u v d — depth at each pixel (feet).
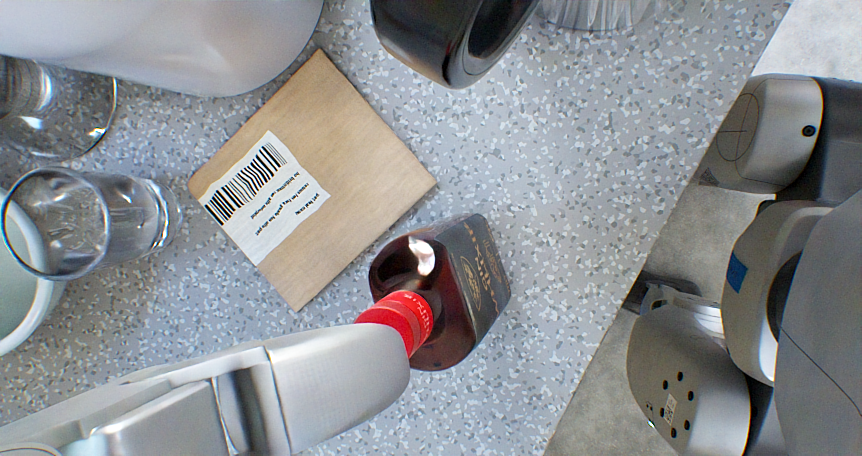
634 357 2.351
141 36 0.910
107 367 1.416
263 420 0.484
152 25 0.901
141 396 0.426
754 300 1.664
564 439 4.293
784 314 1.380
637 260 1.219
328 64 1.273
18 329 1.281
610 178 1.215
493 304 1.034
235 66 1.151
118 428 0.389
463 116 1.251
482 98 1.242
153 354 1.397
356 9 1.269
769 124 1.796
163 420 0.413
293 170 1.301
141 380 0.463
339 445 1.345
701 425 1.886
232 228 1.332
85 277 1.408
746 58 1.163
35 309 1.275
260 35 1.121
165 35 0.941
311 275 1.312
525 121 1.232
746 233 1.772
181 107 1.344
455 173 1.262
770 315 1.631
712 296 4.072
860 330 0.953
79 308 1.416
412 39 0.632
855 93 1.779
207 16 0.972
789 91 1.802
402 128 1.272
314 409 0.489
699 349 2.025
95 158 1.383
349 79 1.282
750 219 4.002
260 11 1.076
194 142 1.345
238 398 0.513
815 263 1.248
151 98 1.353
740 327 1.704
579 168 1.223
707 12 1.168
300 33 1.232
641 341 2.326
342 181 1.286
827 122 1.744
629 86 1.198
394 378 0.525
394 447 1.326
